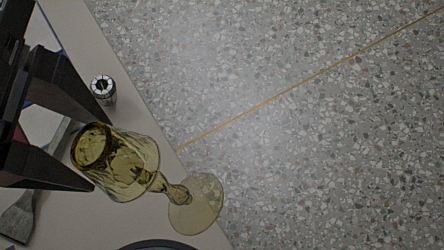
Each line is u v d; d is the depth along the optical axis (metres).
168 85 1.953
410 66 1.963
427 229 1.822
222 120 1.920
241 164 1.882
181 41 1.993
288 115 1.922
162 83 1.955
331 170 1.874
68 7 1.143
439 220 1.829
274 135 1.905
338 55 1.975
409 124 1.911
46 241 1.027
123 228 1.032
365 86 1.946
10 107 0.613
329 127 1.910
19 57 0.622
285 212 1.841
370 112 1.922
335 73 1.958
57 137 1.054
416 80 1.950
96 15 2.021
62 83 0.641
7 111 0.611
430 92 1.938
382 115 1.919
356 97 1.936
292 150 1.892
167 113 1.928
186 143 1.901
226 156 1.889
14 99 0.615
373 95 1.937
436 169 1.871
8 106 0.612
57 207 1.042
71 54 1.117
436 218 1.831
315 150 1.891
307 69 1.963
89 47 1.121
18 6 0.573
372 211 1.839
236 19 2.012
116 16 2.019
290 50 1.981
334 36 1.993
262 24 2.006
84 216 1.038
